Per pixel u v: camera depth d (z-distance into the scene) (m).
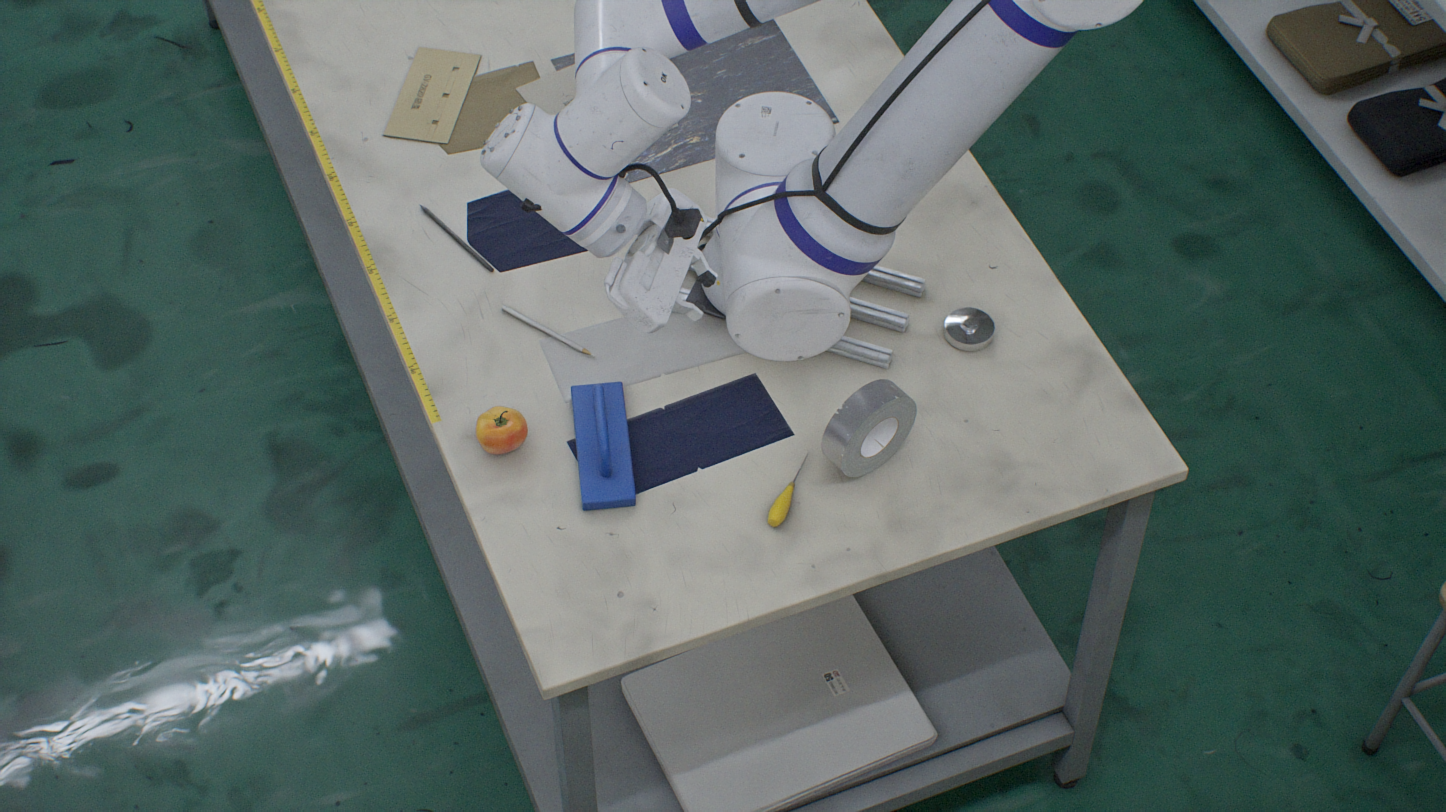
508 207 3.245
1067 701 3.439
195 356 4.182
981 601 3.587
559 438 2.973
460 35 3.486
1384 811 3.573
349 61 3.447
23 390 4.130
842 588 2.821
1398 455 4.030
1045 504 2.902
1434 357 4.178
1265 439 4.053
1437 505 3.959
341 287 4.023
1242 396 4.118
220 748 3.647
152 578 3.861
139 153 4.527
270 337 4.212
